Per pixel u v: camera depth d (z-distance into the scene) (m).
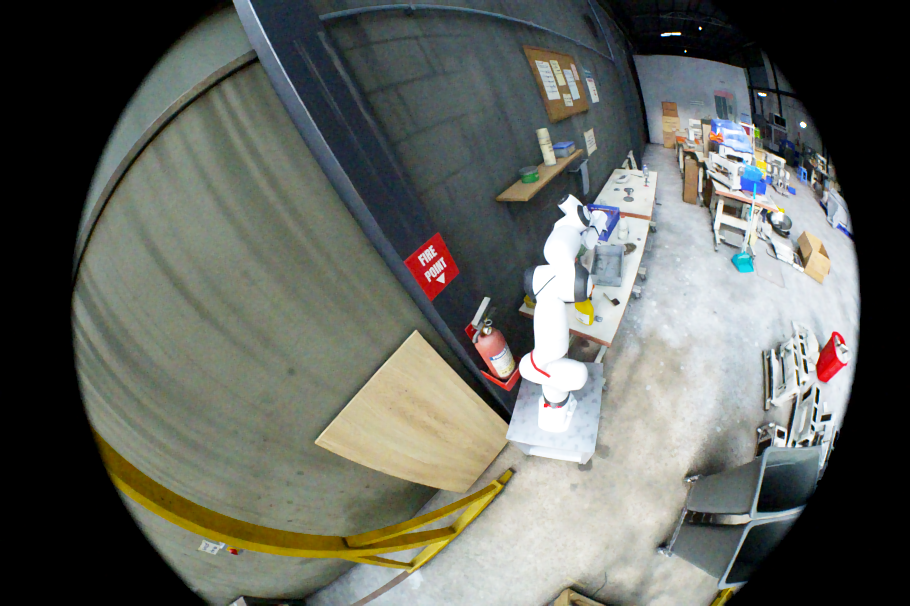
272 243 0.468
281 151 0.398
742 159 0.996
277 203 0.445
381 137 0.453
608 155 2.013
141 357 0.187
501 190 0.999
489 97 0.777
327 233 0.570
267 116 0.325
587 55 1.285
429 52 0.525
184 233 0.271
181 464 0.250
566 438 0.868
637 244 1.265
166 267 0.246
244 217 0.391
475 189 0.894
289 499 0.604
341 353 0.697
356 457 0.771
